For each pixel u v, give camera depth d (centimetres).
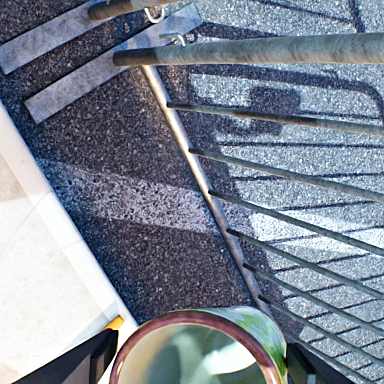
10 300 40.8
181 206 137.3
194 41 129.5
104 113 120.3
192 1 126.8
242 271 134.8
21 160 39.1
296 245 164.3
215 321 12.5
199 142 136.4
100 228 125.6
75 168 119.1
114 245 128.6
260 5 138.4
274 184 153.9
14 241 40.1
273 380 12.0
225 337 18.1
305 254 167.5
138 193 129.5
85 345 12.6
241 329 12.4
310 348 131.3
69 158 117.8
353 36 59.3
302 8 146.7
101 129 120.7
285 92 149.3
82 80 114.4
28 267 41.1
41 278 41.9
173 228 137.3
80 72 113.8
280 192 155.8
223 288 151.0
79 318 44.5
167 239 136.9
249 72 140.8
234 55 78.7
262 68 143.0
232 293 153.4
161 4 87.1
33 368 43.0
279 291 164.3
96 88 117.9
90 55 115.5
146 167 129.2
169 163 132.7
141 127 126.3
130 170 127.0
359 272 185.9
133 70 122.1
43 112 111.1
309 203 163.8
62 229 42.1
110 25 116.6
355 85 165.3
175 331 14.6
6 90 106.8
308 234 166.4
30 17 106.3
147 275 135.7
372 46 56.4
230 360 18.0
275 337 15.1
